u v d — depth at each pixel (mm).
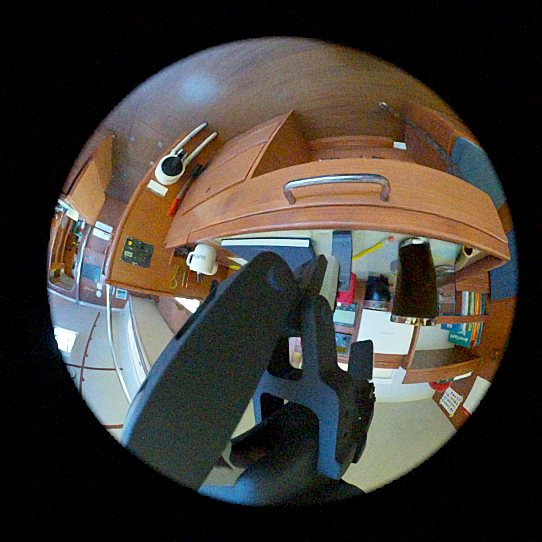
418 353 369
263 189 192
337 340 466
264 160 254
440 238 69
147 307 1370
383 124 259
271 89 216
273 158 284
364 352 86
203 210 288
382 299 309
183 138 352
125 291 1334
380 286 325
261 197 188
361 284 508
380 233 152
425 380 194
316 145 533
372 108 195
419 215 81
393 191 100
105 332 520
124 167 404
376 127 301
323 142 500
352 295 369
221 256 528
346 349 452
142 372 403
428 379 187
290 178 172
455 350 211
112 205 806
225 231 202
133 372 409
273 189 181
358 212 114
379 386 475
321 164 153
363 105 202
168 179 371
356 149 457
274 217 160
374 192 111
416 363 282
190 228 291
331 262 64
